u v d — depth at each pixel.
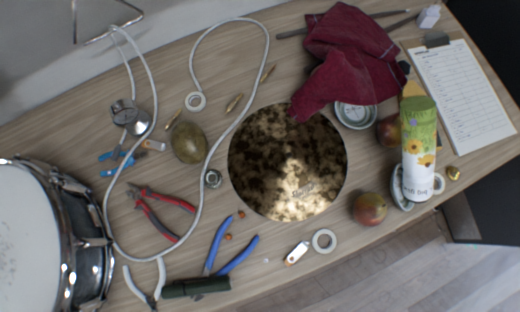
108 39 0.561
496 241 0.998
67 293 0.362
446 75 0.608
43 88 0.587
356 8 0.643
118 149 0.555
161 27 0.604
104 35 0.477
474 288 1.241
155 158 0.572
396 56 0.629
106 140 0.588
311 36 0.607
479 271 1.265
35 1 0.397
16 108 0.595
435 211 1.376
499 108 0.580
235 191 0.548
